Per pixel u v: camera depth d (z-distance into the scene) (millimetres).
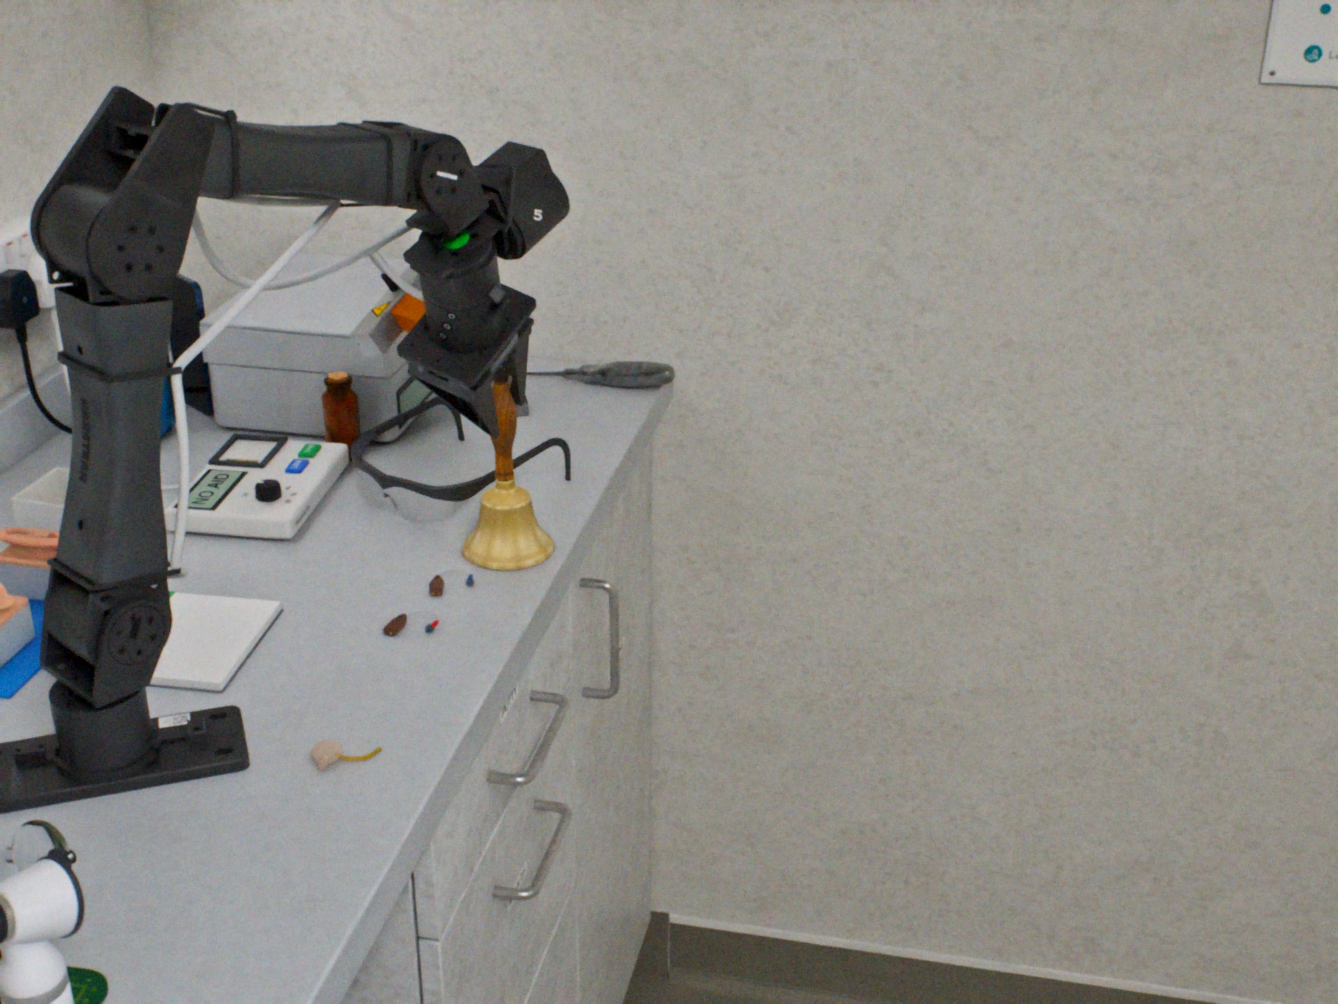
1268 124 1630
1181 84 1632
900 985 2191
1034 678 1952
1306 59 1591
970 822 2059
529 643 1369
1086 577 1882
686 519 1961
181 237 1046
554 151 1800
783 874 2156
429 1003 1318
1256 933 2039
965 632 1946
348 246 1902
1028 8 1632
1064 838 2040
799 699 2035
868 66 1689
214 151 1053
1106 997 2128
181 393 1087
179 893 1050
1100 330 1755
